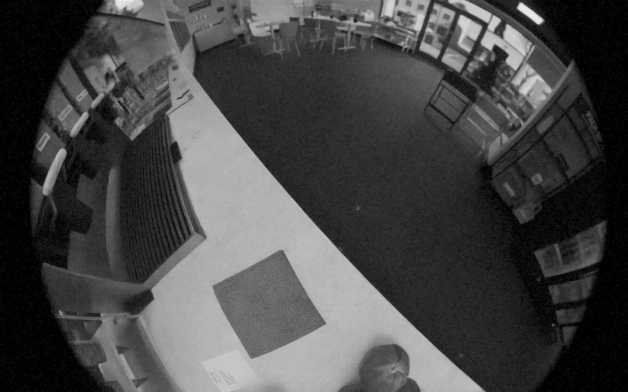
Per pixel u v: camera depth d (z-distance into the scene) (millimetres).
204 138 407
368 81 2215
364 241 1148
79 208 73
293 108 1784
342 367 192
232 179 346
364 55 2922
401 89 2198
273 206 321
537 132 608
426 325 853
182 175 349
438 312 889
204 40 3365
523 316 650
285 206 322
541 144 623
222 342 199
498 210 1284
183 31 1937
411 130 1712
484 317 793
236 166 361
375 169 1425
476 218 1237
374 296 252
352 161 1453
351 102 1881
